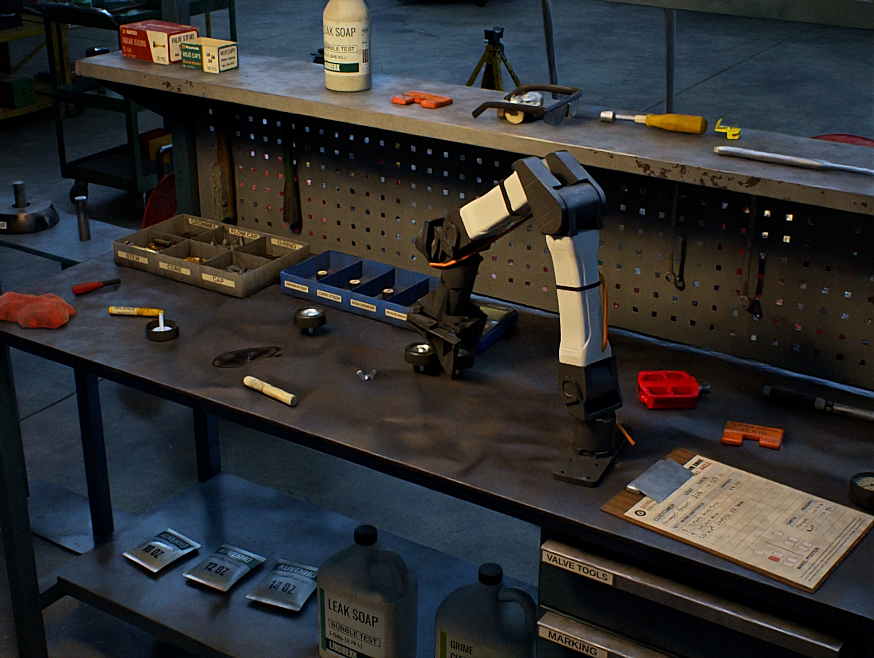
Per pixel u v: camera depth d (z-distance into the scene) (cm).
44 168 629.7
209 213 288.2
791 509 179.8
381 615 236.1
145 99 270.0
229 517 296.8
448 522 336.2
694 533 174.0
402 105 222.2
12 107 690.2
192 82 239.1
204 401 211.9
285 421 204.1
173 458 366.4
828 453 195.6
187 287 256.4
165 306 247.3
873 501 179.9
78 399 313.3
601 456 191.5
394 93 230.3
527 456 194.2
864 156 194.6
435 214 253.9
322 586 242.2
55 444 373.5
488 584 226.2
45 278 260.4
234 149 277.6
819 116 734.5
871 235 207.6
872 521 177.3
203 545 286.1
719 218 221.1
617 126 210.0
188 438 377.3
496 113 217.4
